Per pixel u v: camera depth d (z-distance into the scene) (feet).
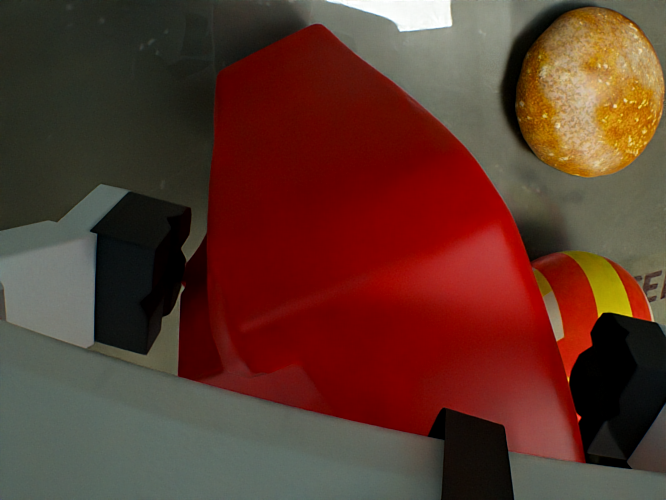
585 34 0.577
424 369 0.217
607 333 0.298
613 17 0.583
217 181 0.290
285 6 0.571
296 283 0.211
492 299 0.211
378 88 0.300
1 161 0.582
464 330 0.214
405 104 0.268
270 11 0.571
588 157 0.639
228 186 0.276
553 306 0.619
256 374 0.216
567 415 0.243
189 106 0.601
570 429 0.248
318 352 0.213
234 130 0.357
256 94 0.416
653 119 0.633
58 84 0.559
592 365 0.311
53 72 0.552
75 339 0.262
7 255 0.211
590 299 0.609
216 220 0.252
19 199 0.606
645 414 0.271
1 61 0.533
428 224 0.207
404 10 0.595
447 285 0.207
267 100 0.386
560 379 0.232
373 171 0.229
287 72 0.432
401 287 0.205
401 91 0.288
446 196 0.210
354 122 0.274
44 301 0.237
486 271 0.207
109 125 0.592
